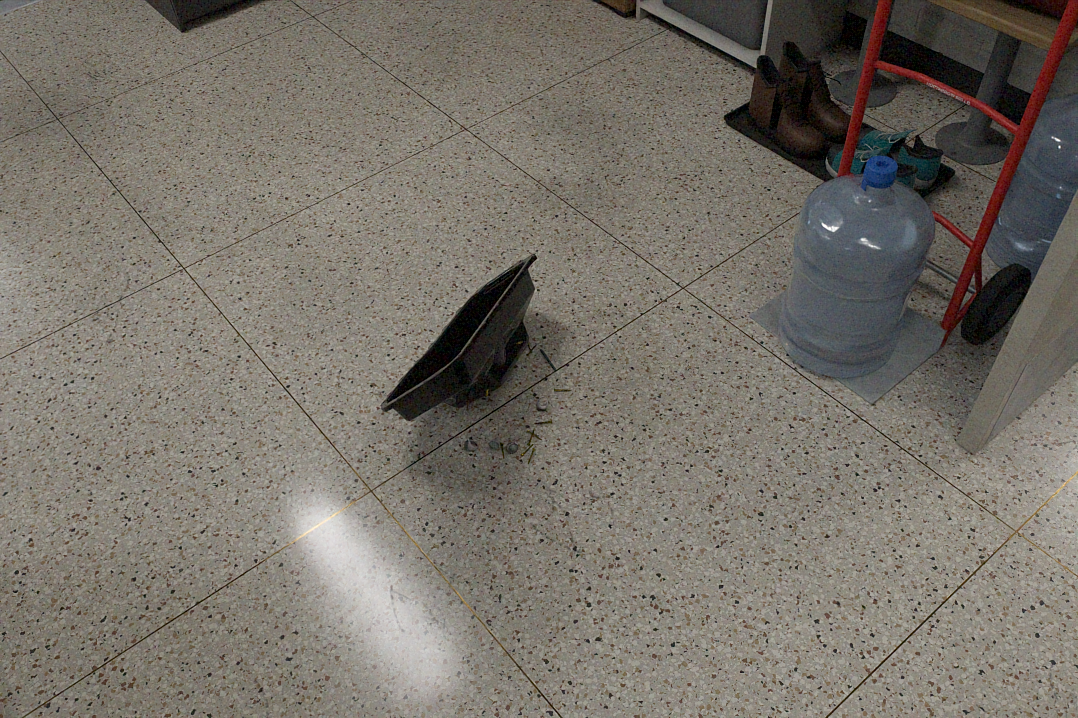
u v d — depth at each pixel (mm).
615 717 1643
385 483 1990
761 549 1847
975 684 1654
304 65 3106
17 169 2790
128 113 2962
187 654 1756
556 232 2499
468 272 2411
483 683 1693
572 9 3271
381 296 2366
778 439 2021
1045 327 1705
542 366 2188
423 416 2105
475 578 1833
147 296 2404
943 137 2683
